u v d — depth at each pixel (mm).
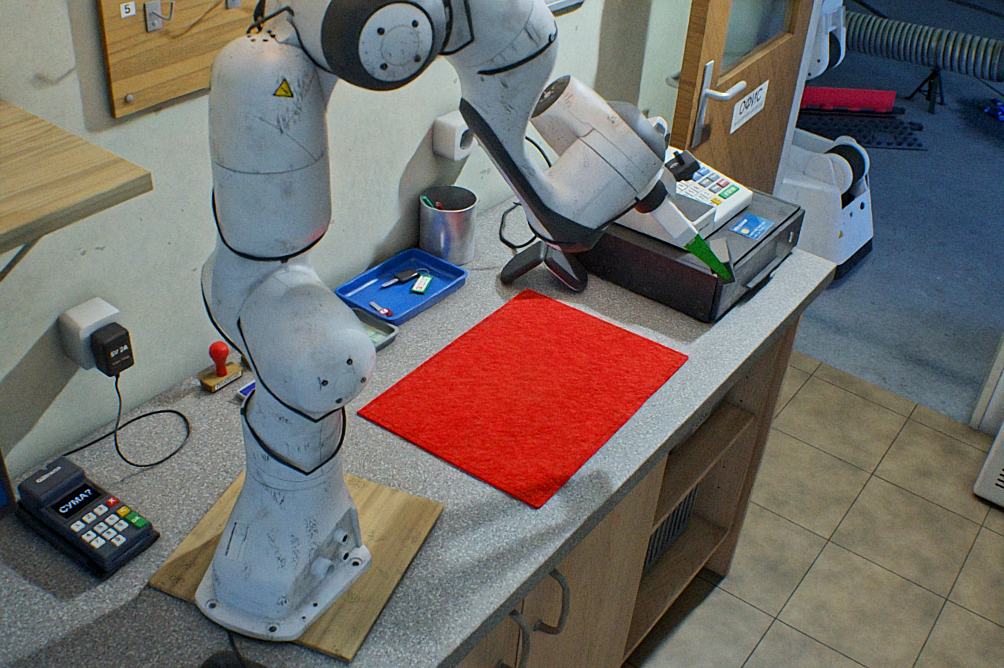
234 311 1003
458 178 1873
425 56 842
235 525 1124
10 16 1041
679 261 1683
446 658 1114
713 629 2299
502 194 2021
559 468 1376
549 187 1103
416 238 1841
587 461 1399
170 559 1188
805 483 2735
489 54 940
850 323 3425
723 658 2231
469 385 1517
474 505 1314
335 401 966
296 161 886
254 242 923
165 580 1160
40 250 1197
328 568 1141
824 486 2729
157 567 1187
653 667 2202
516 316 1678
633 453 1418
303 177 900
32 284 1206
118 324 1265
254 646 1104
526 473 1364
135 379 1412
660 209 1284
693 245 1311
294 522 1113
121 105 1195
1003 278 3770
